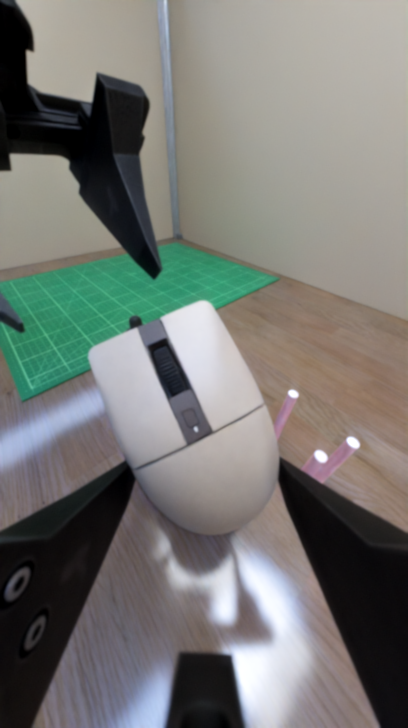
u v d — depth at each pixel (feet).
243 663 0.455
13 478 0.711
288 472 0.321
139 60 1.869
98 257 2.292
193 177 2.306
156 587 0.534
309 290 1.766
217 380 0.282
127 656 0.460
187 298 1.622
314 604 0.516
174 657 0.459
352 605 0.208
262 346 1.229
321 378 1.053
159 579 0.544
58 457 0.762
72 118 0.363
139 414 0.273
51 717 0.409
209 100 1.834
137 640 0.475
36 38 1.508
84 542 0.241
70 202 2.071
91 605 0.511
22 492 0.682
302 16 1.231
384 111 1.150
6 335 1.263
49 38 1.540
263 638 0.479
